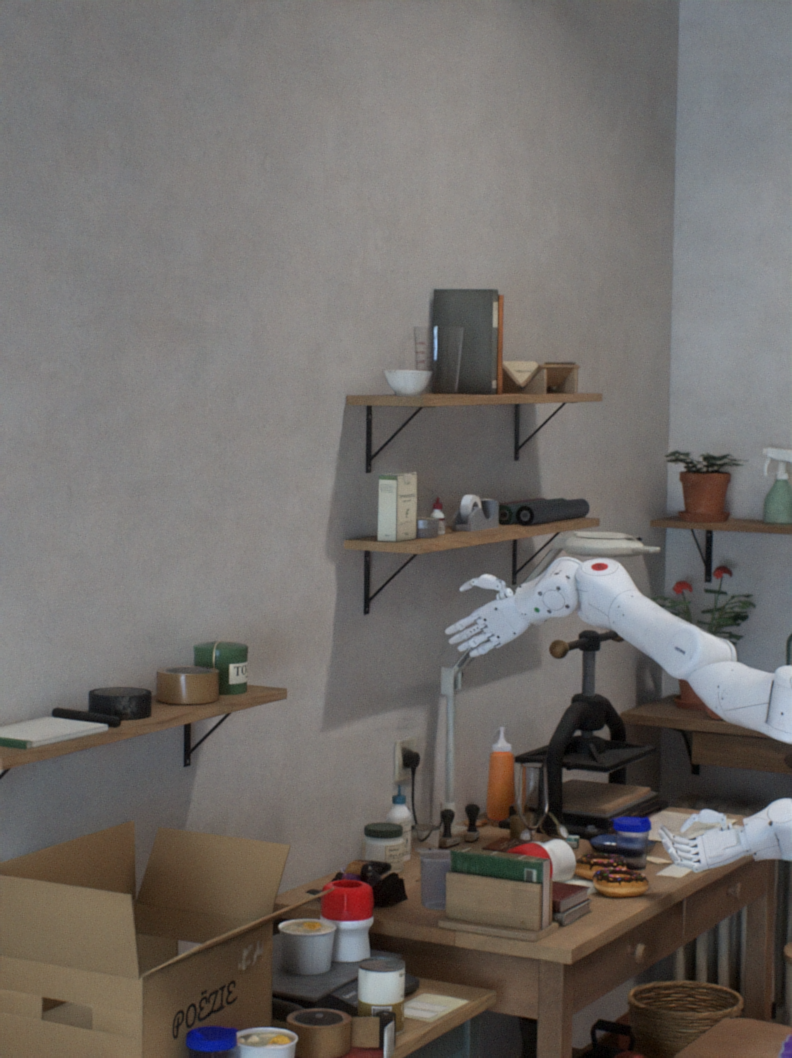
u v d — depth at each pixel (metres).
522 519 4.674
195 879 3.496
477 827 4.652
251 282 3.913
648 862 4.361
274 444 4.010
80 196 3.460
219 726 3.895
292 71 3.998
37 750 3.191
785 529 5.397
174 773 3.777
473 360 4.477
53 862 3.328
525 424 4.954
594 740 4.729
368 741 4.382
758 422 5.611
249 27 3.864
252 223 3.906
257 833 4.027
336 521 4.224
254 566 3.971
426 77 4.453
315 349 4.121
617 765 4.636
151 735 3.710
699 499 5.513
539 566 4.443
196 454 3.786
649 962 4.140
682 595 5.740
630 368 5.479
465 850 3.858
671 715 5.417
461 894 3.842
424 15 4.432
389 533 4.220
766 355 5.590
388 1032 3.360
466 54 4.604
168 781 3.762
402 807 4.330
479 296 4.461
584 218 5.183
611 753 4.738
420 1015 3.590
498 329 4.473
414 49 4.402
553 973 3.778
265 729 4.033
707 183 5.637
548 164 4.990
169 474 3.717
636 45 5.406
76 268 3.460
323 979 3.642
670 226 5.666
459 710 4.734
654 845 4.444
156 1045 3.132
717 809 5.586
